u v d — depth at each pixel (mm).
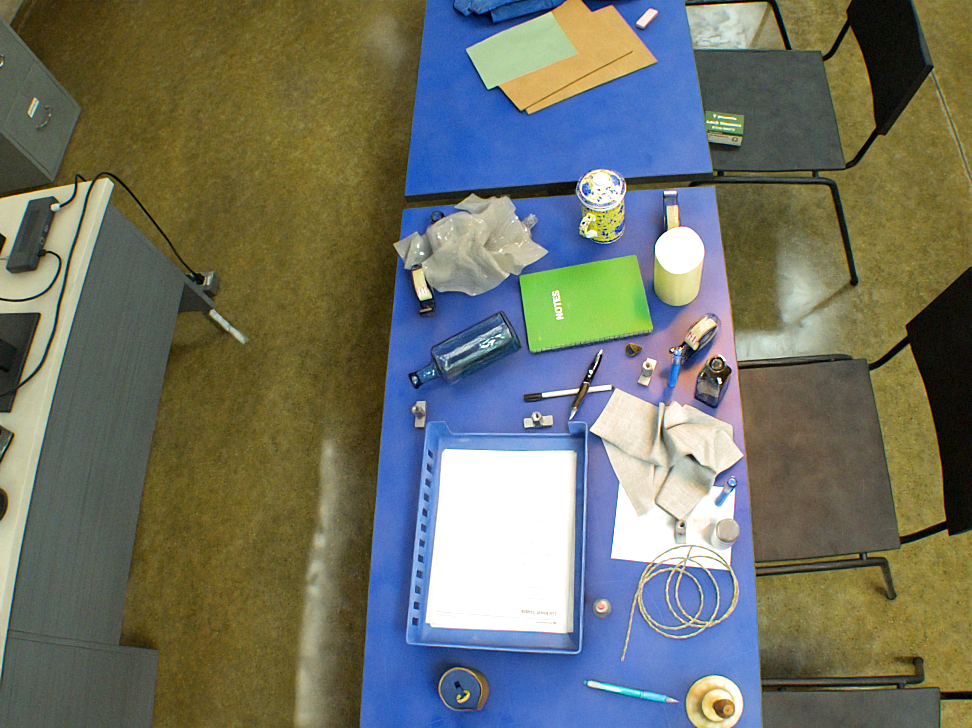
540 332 1262
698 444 1110
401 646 1102
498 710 1038
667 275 1168
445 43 1609
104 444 1665
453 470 1194
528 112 1476
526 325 1272
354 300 2271
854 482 1359
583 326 1252
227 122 2713
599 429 1171
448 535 1152
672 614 1050
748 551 1066
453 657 1082
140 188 2664
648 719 996
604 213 1235
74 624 1496
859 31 1609
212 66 2877
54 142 2793
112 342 1716
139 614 1979
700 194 1329
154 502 2116
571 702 1025
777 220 2119
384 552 1168
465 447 1211
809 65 1780
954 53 2258
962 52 2254
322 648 1856
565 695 1031
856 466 1370
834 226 2078
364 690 1083
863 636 1627
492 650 1076
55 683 1407
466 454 1201
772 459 1412
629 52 1493
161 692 1875
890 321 1930
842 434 1401
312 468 2069
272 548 1993
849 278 2004
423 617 1110
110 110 2904
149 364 1864
